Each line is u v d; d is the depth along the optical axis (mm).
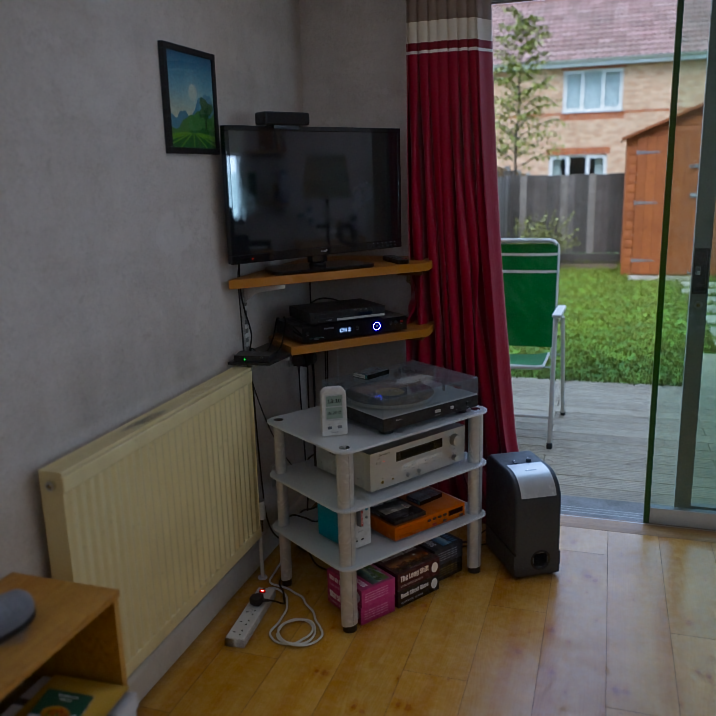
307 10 3028
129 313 2051
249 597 2689
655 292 8845
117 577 1907
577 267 11253
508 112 13998
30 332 1700
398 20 2931
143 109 2067
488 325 2975
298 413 2689
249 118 2669
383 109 3026
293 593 2707
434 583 2691
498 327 2967
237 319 2655
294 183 2590
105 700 1555
